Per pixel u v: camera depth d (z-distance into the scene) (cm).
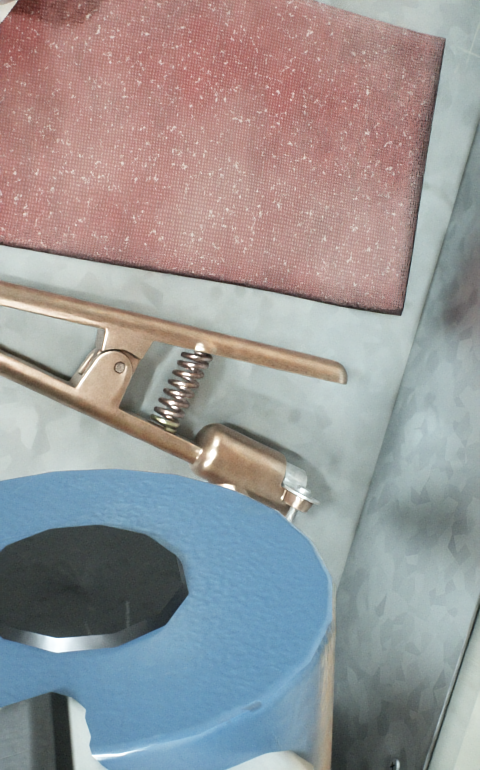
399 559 63.4
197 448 60.4
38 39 57.4
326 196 64.0
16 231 58.3
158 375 62.1
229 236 62.4
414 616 61.2
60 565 6.3
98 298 60.4
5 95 57.2
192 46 60.3
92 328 60.5
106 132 59.3
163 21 59.5
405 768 58.8
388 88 64.5
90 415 58.9
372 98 64.3
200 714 5.4
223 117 61.4
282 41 62.0
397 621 62.3
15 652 5.7
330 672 6.0
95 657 5.7
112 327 58.2
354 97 63.9
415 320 67.2
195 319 62.5
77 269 59.8
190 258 61.8
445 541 60.7
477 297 63.4
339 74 63.4
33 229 58.6
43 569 6.2
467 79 66.6
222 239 62.3
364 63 63.8
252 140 62.2
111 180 59.7
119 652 5.7
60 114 58.3
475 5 66.2
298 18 62.1
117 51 58.9
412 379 66.5
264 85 61.9
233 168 62.0
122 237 60.3
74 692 5.5
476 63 66.7
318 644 5.8
